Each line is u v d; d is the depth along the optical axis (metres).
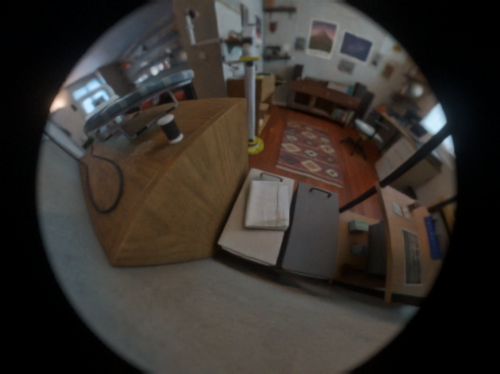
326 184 1.092
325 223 0.350
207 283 0.169
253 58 0.549
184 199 0.175
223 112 0.211
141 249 0.102
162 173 0.125
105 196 0.110
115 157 0.169
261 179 0.463
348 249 0.418
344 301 0.188
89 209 0.097
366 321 0.072
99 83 1.173
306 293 0.260
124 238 0.080
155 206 0.119
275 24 0.848
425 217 0.159
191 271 0.189
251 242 0.336
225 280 0.221
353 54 0.774
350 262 0.381
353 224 0.446
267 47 1.230
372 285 0.284
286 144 1.450
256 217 0.354
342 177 1.136
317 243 0.317
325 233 0.331
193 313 0.076
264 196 0.392
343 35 0.597
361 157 1.341
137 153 0.160
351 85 1.249
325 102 1.808
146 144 0.173
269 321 0.100
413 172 0.580
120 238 0.079
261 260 0.306
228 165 0.311
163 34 0.888
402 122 0.805
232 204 0.463
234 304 0.128
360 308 0.128
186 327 0.053
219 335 0.058
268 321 0.099
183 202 0.174
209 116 0.205
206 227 0.284
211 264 0.306
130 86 1.994
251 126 1.129
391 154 0.849
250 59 0.556
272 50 1.259
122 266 0.077
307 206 0.390
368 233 0.437
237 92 1.050
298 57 1.285
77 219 0.064
